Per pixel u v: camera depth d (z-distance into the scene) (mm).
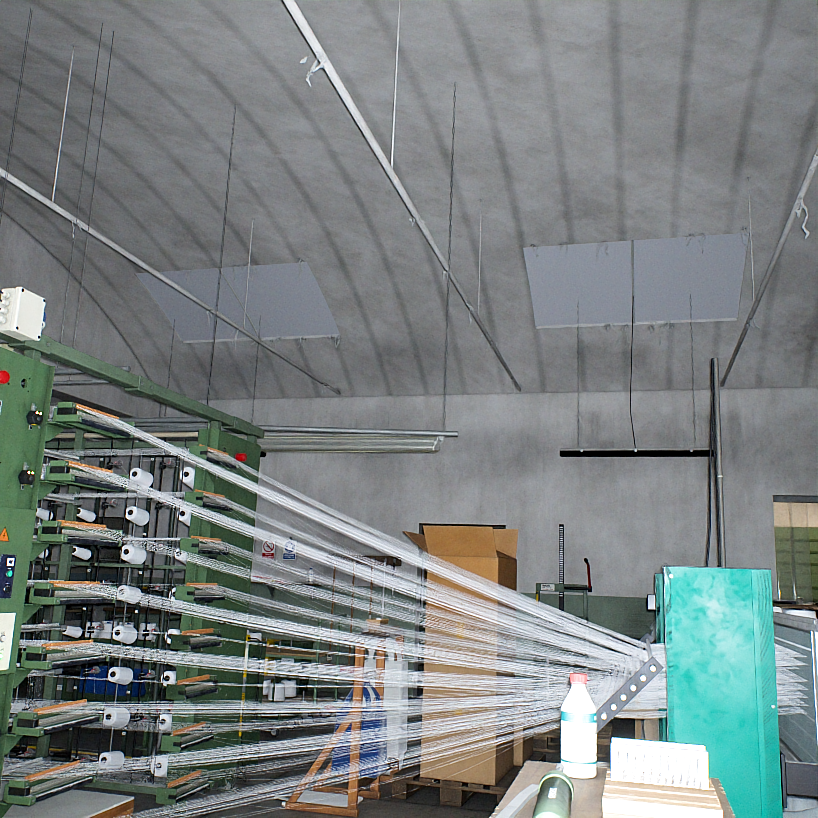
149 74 6261
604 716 2631
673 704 2607
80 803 4255
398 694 5575
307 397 11094
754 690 2556
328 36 5704
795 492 9307
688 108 6509
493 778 5208
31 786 3436
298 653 7953
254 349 10601
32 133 7283
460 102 6568
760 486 9414
